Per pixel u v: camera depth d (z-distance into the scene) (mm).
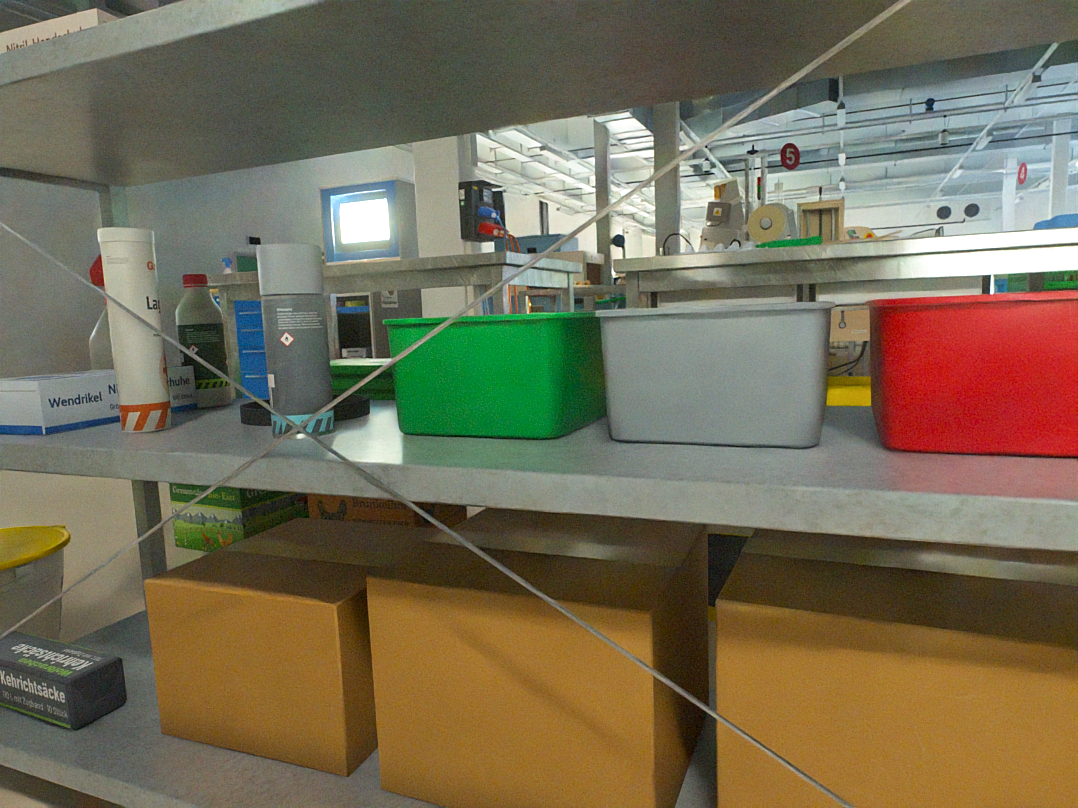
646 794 639
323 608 766
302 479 633
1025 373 514
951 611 547
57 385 856
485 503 562
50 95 752
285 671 797
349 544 968
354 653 793
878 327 573
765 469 518
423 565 755
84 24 786
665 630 666
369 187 5296
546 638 658
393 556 911
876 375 629
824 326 577
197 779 794
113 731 897
